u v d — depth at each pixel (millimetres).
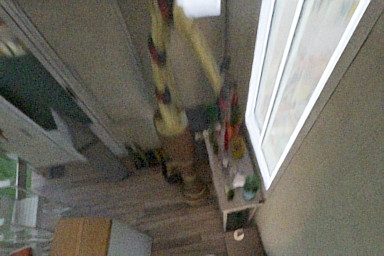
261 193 1382
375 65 385
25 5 1053
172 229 2156
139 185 2269
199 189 2015
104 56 1353
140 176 2298
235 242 1619
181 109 1193
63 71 1385
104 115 1793
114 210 2180
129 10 1158
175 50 1412
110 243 1330
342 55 453
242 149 1448
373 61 387
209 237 2154
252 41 958
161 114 1083
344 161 521
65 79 1436
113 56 1365
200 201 2145
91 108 1694
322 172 628
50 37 1198
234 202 1339
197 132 1907
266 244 1553
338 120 512
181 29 652
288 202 949
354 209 522
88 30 1205
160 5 601
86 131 1588
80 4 1093
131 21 1209
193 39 669
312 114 611
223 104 908
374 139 420
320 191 659
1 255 1579
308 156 686
